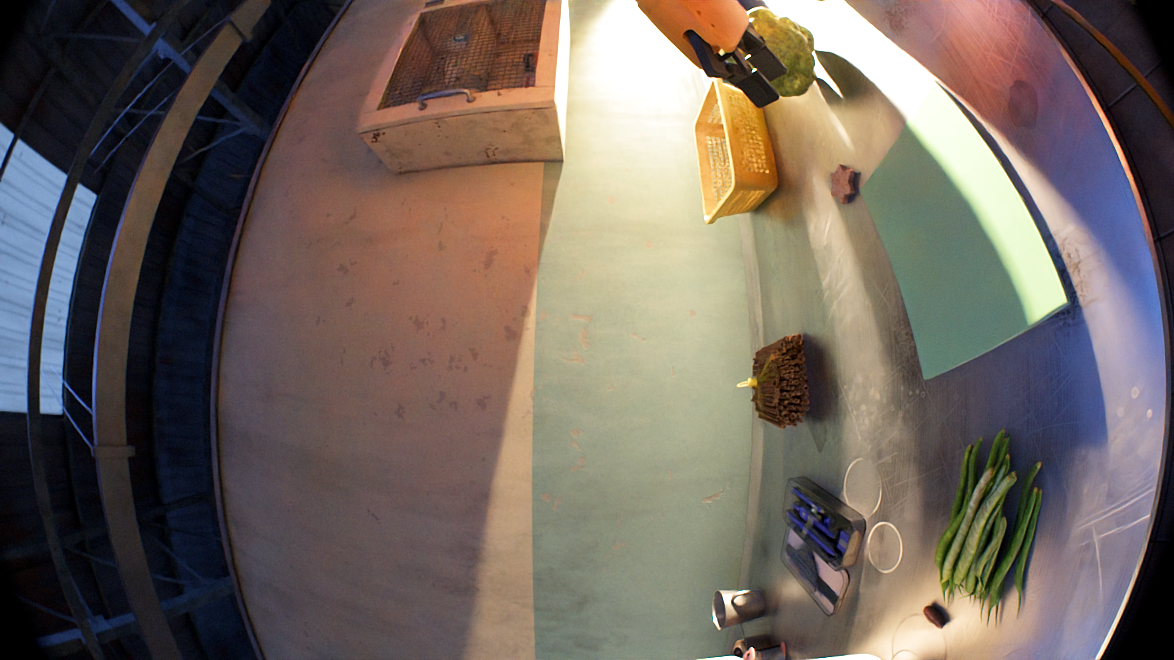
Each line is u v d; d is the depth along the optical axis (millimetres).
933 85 179
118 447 397
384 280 792
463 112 644
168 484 2180
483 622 625
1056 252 94
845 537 304
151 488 1590
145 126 1369
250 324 791
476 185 828
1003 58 94
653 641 601
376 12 1052
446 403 731
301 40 3545
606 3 967
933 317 229
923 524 205
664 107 856
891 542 241
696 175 811
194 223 2904
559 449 704
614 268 773
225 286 810
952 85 162
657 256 774
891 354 299
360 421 728
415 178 844
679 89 869
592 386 727
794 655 329
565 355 741
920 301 247
